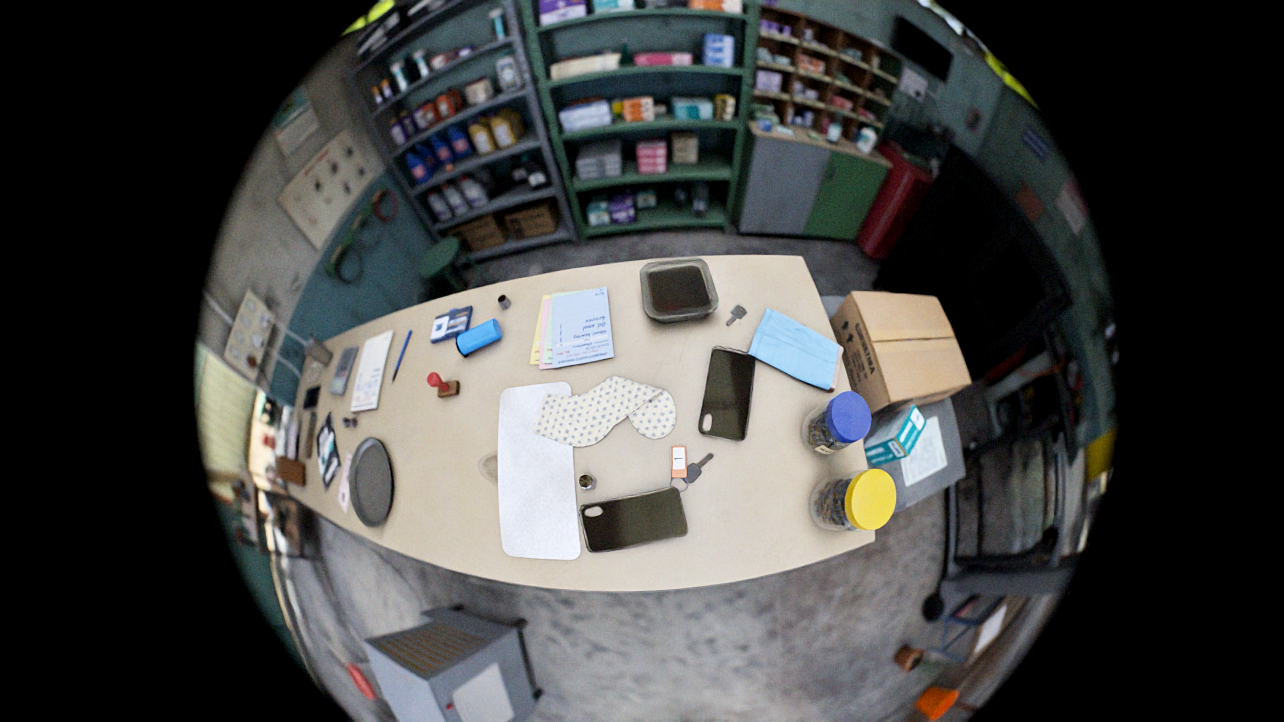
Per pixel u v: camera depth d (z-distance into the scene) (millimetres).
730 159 1597
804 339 490
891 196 1265
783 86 988
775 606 1011
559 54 848
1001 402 1206
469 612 990
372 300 1018
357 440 451
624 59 893
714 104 1088
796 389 469
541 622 1004
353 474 412
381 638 376
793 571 1073
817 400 459
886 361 503
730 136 1454
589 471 432
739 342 505
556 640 966
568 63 760
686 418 459
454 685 378
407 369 516
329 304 714
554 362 495
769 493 408
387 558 1056
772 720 687
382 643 353
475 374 503
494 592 1054
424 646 479
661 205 1833
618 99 1097
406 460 437
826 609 965
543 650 936
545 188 1444
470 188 1289
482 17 450
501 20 448
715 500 409
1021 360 942
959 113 655
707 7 516
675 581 364
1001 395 1082
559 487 420
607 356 496
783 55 823
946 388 469
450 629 688
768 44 800
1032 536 313
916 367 494
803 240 1819
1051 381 694
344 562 970
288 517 788
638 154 1313
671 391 476
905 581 941
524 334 530
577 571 372
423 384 500
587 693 831
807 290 547
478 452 445
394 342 549
